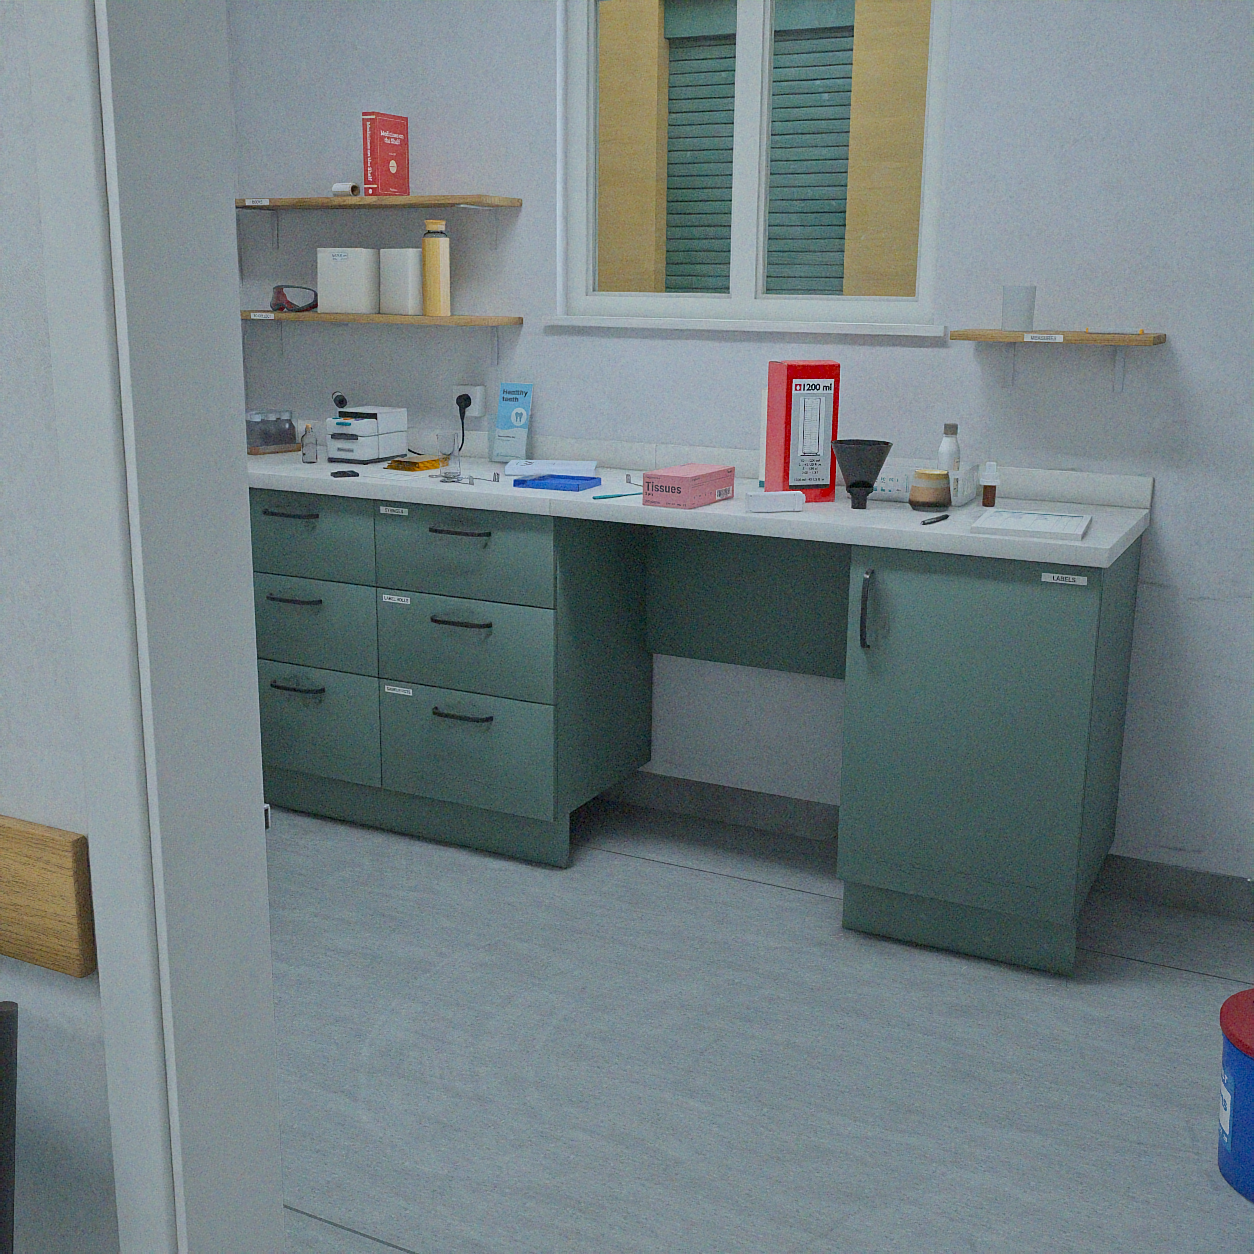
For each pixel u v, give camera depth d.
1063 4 3.096
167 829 1.210
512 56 3.700
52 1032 1.329
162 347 1.145
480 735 3.496
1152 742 3.316
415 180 3.901
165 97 1.119
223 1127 1.317
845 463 3.108
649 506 3.155
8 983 1.344
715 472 3.201
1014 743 2.906
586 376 3.784
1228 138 3.005
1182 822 3.321
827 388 3.185
